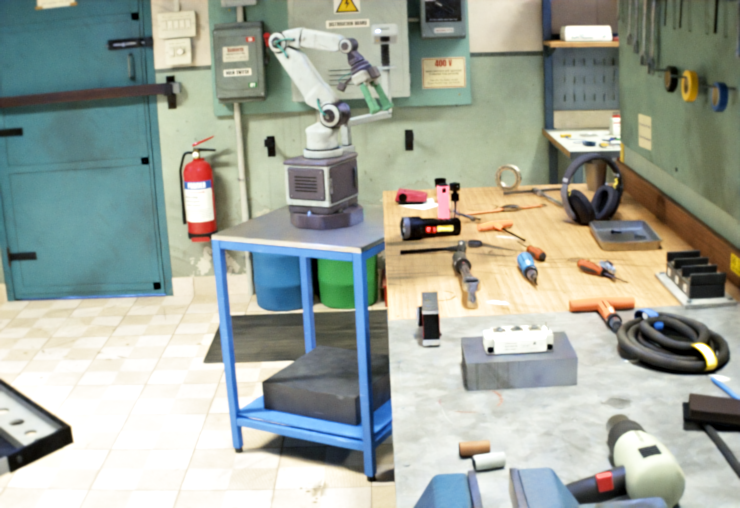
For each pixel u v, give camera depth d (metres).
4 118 4.884
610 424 1.301
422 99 4.865
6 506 2.950
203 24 4.784
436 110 4.913
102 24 4.773
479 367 1.512
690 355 1.560
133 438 3.461
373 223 3.200
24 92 4.852
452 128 4.938
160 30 4.746
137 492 3.063
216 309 4.897
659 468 1.098
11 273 5.104
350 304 4.807
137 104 4.878
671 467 1.100
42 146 4.927
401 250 2.313
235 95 4.721
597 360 1.617
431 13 4.641
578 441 1.331
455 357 1.664
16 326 4.722
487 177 5.004
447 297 1.984
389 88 3.544
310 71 3.122
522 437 1.354
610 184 3.006
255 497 3.029
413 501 1.194
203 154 4.952
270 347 4.333
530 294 1.979
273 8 4.738
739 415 1.309
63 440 1.767
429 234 2.440
